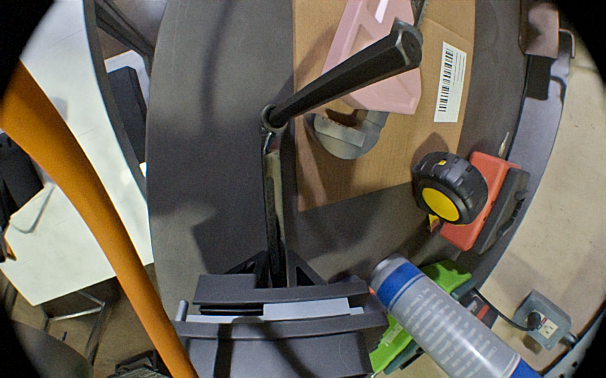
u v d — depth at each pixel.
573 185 0.245
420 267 0.337
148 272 1.015
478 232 0.251
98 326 0.746
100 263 0.263
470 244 0.256
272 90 0.110
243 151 0.118
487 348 0.134
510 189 0.211
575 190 0.241
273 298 0.092
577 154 0.233
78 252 0.237
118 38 0.310
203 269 0.140
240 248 0.147
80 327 0.893
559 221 0.271
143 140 0.574
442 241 0.337
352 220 0.189
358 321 0.083
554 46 0.176
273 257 0.139
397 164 0.178
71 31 0.126
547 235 0.293
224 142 0.111
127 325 1.074
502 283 0.369
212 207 0.124
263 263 0.128
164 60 0.079
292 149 0.132
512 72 0.237
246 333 0.079
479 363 0.129
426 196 0.185
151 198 0.104
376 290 0.241
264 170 0.123
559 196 0.273
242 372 0.068
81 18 0.125
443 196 0.158
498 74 0.215
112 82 0.452
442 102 0.172
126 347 1.137
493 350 0.130
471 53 0.164
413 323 0.192
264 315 0.088
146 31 0.576
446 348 0.156
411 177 0.197
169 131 0.095
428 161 0.169
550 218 0.289
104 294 0.920
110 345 1.061
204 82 0.092
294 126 0.125
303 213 0.159
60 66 0.138
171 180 0.106
